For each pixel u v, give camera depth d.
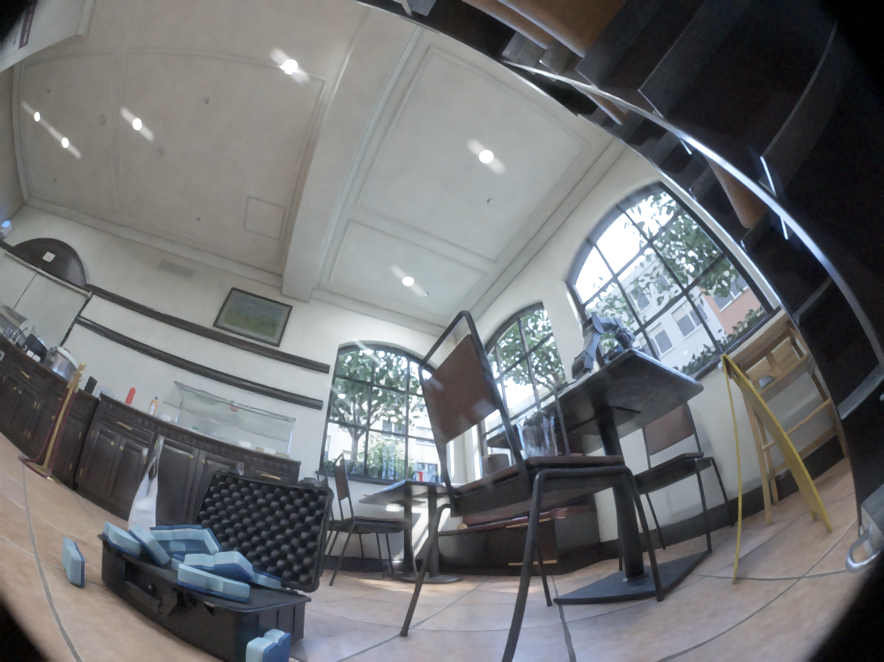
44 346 1.362
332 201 2.780
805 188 0.083
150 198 2.626
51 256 1.939
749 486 0.872
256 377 2.946
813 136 0.061
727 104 0.138
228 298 3.263
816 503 0.196
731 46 0.112
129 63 1.323
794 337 0.738
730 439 1.096
